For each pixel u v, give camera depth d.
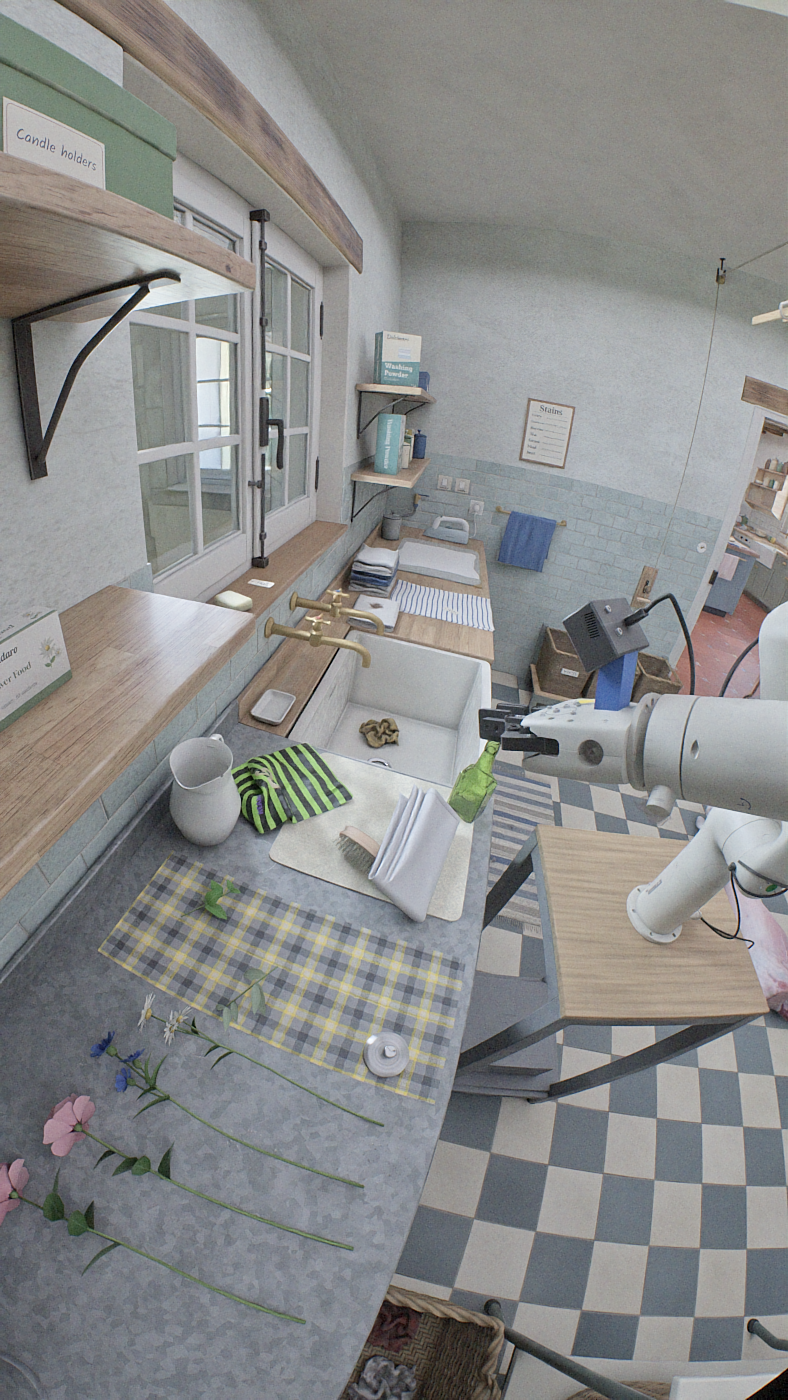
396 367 1.436
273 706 1.151
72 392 0.442
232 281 0.292
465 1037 0.893
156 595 0.551
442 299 1.898
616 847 0.681
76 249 0.196
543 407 1.938
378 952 0.606
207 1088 0.444
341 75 0.691
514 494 2.270
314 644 1.139
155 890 0.719
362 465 1.828
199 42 0.318
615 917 0.561
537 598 2.487
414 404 2.297
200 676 0.414
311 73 0.589
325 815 0.852
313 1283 0.226
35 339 0.373
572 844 0.707
